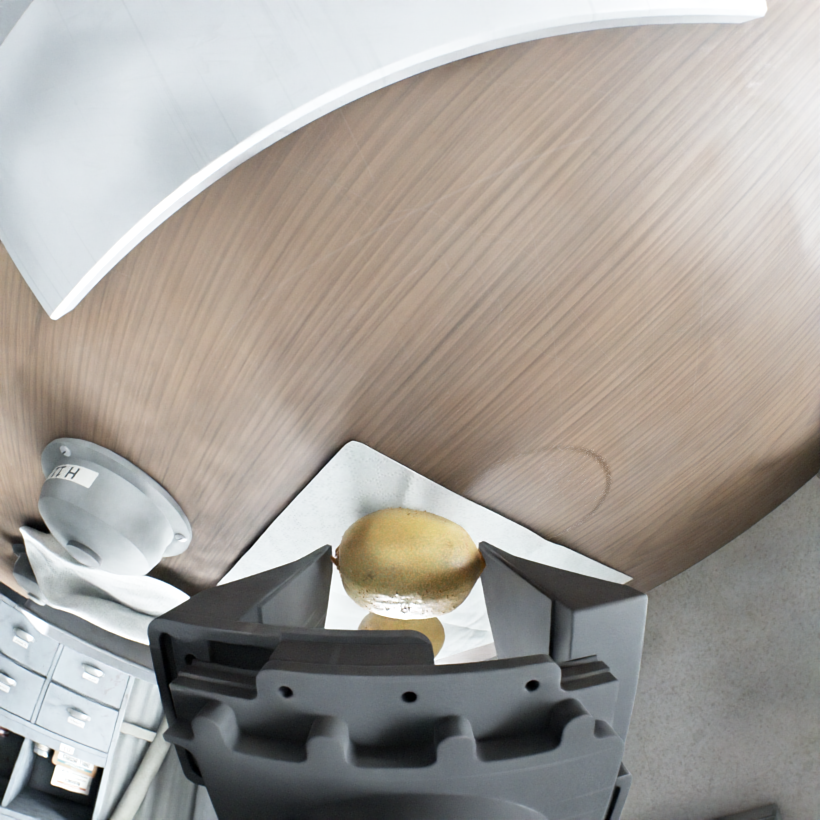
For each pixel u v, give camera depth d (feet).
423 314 0.315
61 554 0.550
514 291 0.302
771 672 0.639
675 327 0.320
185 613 0.199
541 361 0.346
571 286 0.298
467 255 0.283
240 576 0.609
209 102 0.170
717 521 0.574
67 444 0.390
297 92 0.174
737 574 0.950
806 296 0.282
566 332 0.326
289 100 0.177
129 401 0.364
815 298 0.282
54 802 1.443
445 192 0.251
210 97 0.168
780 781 0.376
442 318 0.318
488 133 0.223
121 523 0.401
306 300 0.304
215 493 0.465
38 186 0.177
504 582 0.344
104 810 1.994
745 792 0.432
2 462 0.443
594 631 0.208
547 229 0.268
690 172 0.224
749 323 0.312
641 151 0.220
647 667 1.029
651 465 0.449
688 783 0.594
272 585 0.280
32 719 1.742
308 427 0.392
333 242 0.274
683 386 0.366
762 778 0.425
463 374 0.354
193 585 0.671
